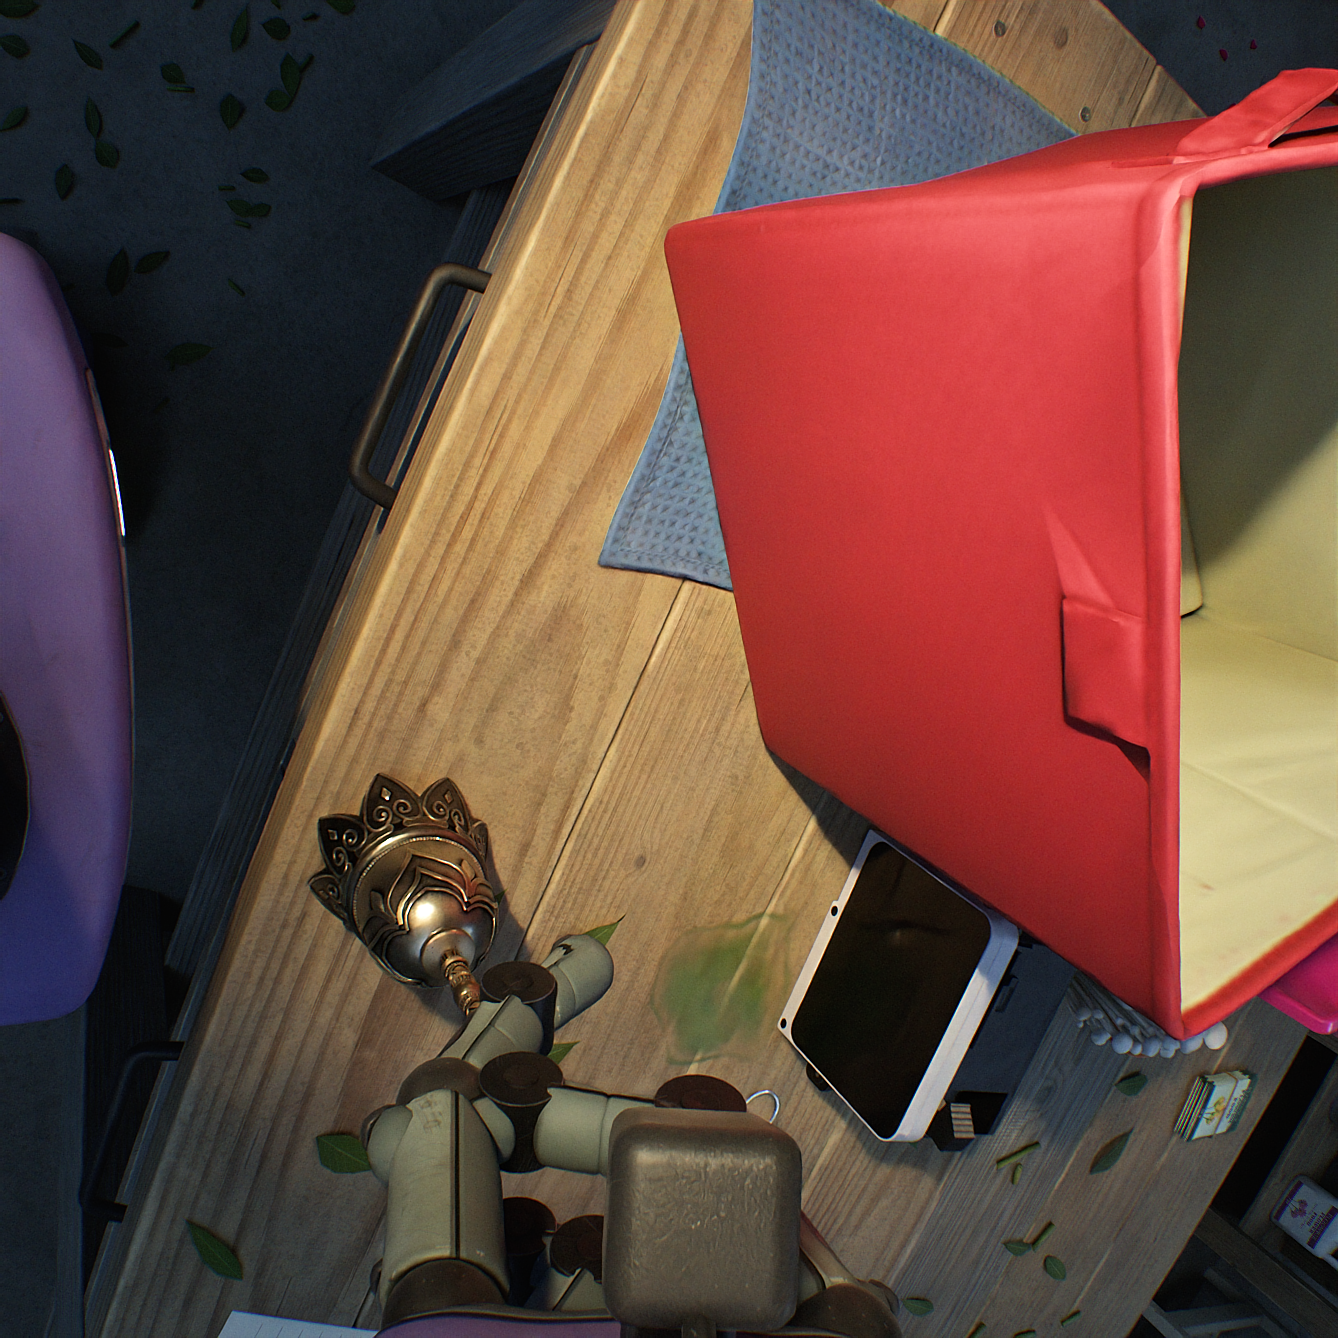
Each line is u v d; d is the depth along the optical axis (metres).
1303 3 1.776
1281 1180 2.806
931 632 0.399
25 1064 1.353
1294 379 0.506
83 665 0.360
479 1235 0.161
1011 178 0.351
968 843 0.431
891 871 0.628
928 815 0.453
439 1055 0.214
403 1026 0.554
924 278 0.331
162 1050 0.612
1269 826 0.444
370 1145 0.185
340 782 0.499
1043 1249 0.912
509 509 0.496
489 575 0.501
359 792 0.505
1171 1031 0.357
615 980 0.606
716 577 0.553
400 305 1.287
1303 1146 2.800
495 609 0.508
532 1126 0.194
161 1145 0.522
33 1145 1.389
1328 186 0.451
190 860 1.377
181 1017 0.703
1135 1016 0.691
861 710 0.471
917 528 0.383
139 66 1.081
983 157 0.548
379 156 1.166
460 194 1.277
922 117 0.525
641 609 0.542
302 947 0.515
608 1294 0.093
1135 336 0.265
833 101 0.501
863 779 0.496
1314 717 0.501
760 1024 0.667
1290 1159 2.787
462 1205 0.166
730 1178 0.095
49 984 0.386
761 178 0.497
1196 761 0.492
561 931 0.580
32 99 1.045
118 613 0.367
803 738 0.539
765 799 0.614
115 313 1.150
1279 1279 2.640
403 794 0.499
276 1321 0.574
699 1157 0.096
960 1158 0.810
